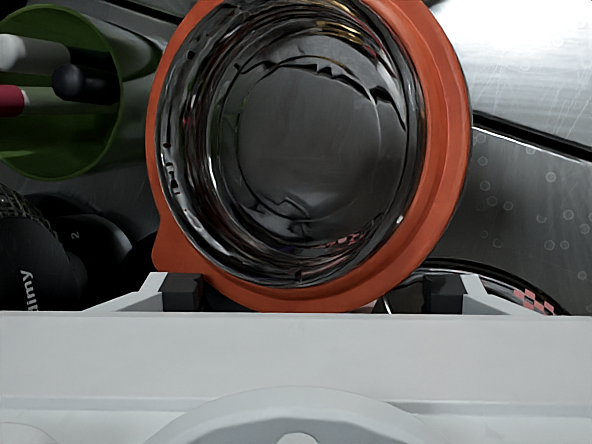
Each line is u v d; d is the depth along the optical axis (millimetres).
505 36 404
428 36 187
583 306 411
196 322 160
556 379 137
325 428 103
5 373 141
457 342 151
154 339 153
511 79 406
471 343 150
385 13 187
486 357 145
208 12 210
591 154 988
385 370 141
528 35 401
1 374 141
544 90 402
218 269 213
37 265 354
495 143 413
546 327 156
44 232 365
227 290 217
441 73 186
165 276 211
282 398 105
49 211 475
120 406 133
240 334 155
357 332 155
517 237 416
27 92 393
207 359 145
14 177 502
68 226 452
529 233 414
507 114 409
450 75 185
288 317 162
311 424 102
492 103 411
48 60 362
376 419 103
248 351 148
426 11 187
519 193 413
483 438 124
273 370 141
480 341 151
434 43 187
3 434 103
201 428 104
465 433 126
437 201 188
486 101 411
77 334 155
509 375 139
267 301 212
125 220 482
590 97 396
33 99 395
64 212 474
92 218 464
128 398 133
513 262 418
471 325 158
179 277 210
